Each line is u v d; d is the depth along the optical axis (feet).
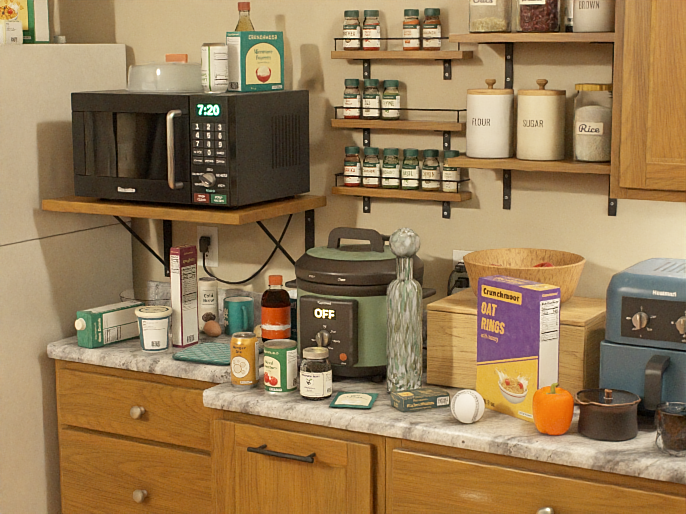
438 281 10.989
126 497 11.120
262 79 10.739
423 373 10.242
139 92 10.673
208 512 10.700
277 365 9.609
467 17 10.511
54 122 11.366
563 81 10.191
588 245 10.286
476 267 9.549
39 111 11.192
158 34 12.052
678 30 8.650
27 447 11.386
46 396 11.550
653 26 8.720
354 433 9.246
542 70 10.263
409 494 9.013
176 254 10.995
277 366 9.611
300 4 11.259
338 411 9.213
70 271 11.700
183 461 10.752
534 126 9.755
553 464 8.518
